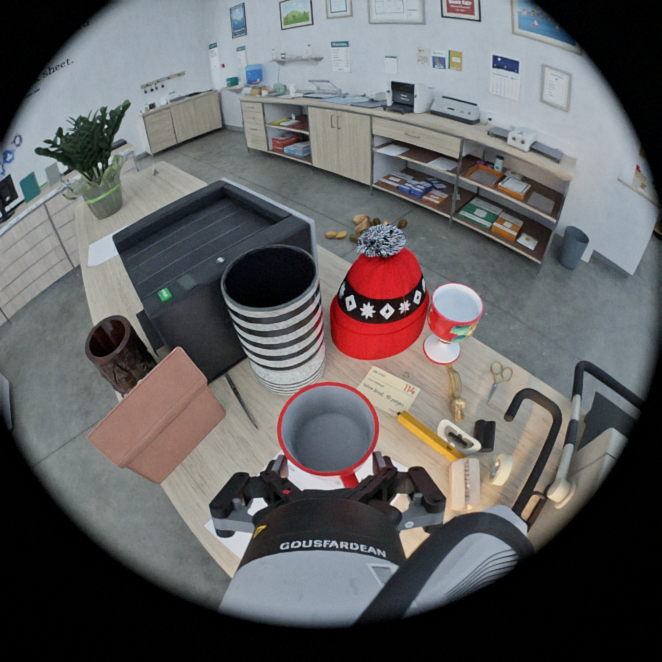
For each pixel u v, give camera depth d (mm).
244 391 573
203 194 721
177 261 575
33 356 1712
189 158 4683
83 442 1258
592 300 1833
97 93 3877
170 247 613
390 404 534
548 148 1794
